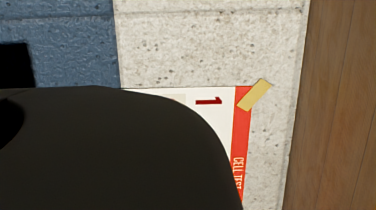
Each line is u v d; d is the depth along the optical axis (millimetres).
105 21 623
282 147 748
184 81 675
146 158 55
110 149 57
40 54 646
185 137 60
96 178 51
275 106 703
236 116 709
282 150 752
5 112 94
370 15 427
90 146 58
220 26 630
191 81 676
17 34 629
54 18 621
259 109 706
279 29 634
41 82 671
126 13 619
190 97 688
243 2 612
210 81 677
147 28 629
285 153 758
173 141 59
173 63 659
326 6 548
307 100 643
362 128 457
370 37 430
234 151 746
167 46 644
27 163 54
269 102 699
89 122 67
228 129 722
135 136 61
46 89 109
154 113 70
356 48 464
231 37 639
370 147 440
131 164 53
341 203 522
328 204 567
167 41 640
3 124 94
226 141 734
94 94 93
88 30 629
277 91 689
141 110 72
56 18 621
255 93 686
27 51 643
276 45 647
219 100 692
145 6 612
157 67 662
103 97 86
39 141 60
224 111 703
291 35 640
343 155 512
